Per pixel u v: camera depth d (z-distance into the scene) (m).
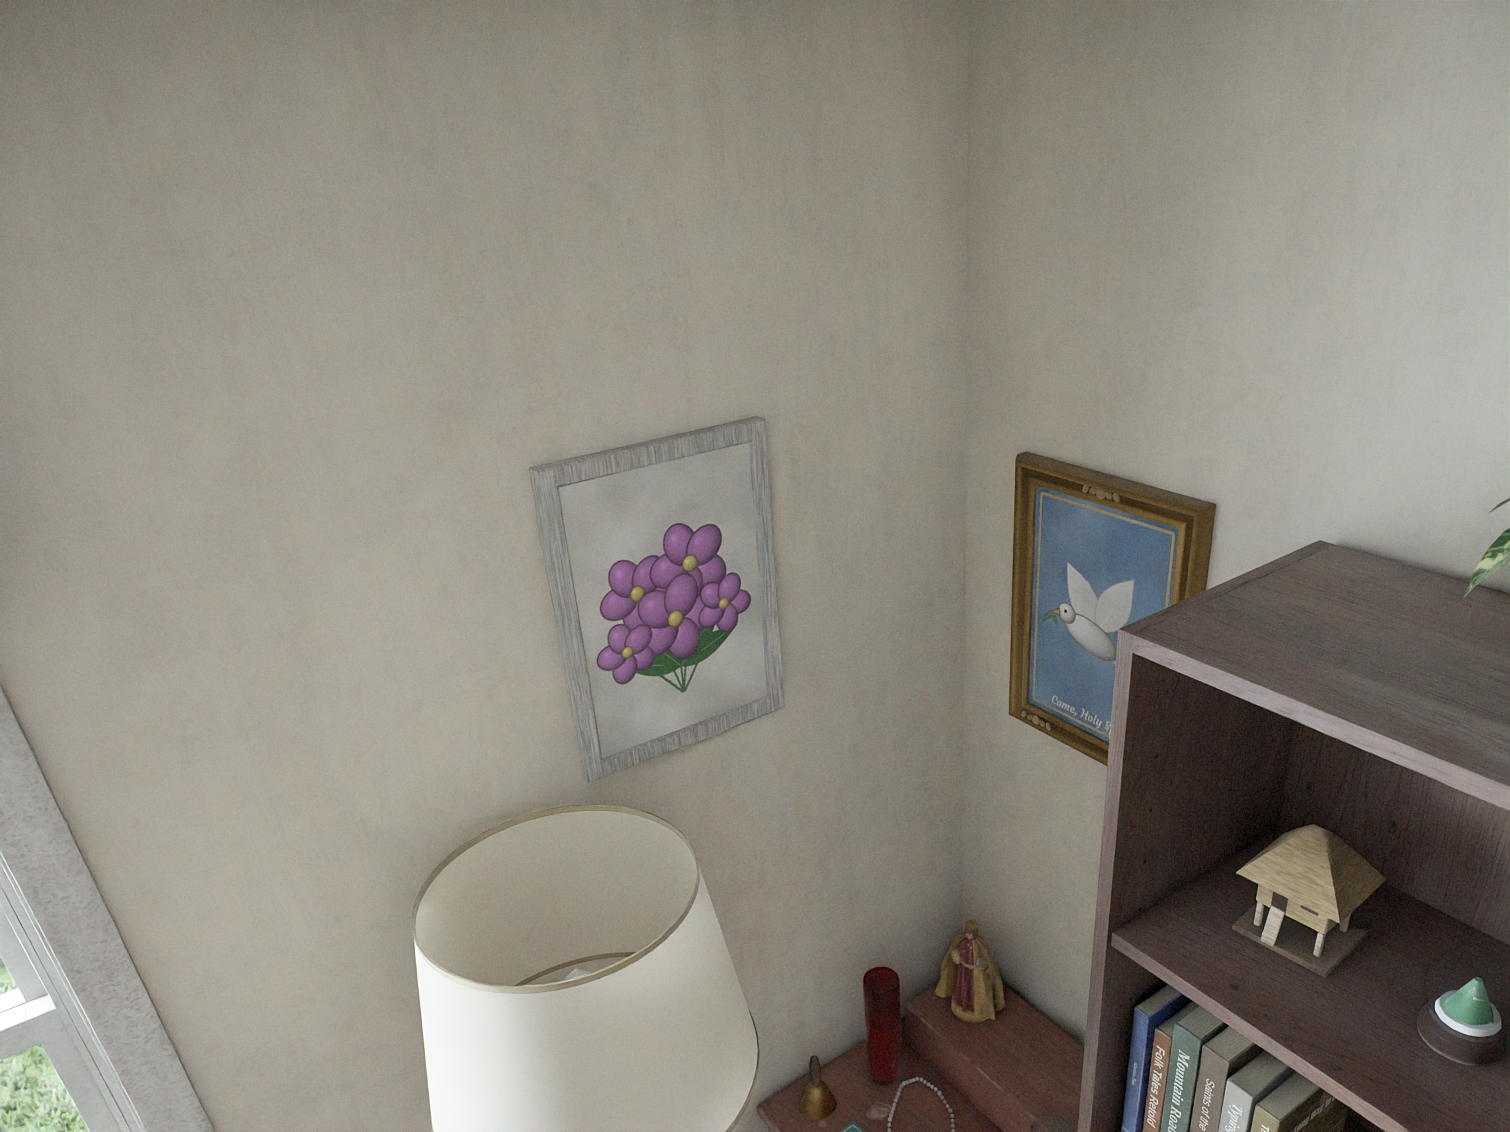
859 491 1.481
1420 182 0.965
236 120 0.934
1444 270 0.973
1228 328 1.165
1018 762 1.703
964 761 1.820
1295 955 1.087
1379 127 0.978
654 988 1.075
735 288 1.263
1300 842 1.065
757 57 1.179
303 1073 1.309
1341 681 0.879
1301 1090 1.127
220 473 1.024
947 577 1.640
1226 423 1.204
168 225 0.933
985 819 1.825
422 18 0.986
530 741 1.324
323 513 1.090
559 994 1.028
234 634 1.083
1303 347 1.103
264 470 1.045
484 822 1.328
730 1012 1.195
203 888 1.157
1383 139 0.979
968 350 1.496
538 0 1.035
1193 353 1.209
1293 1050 0.993
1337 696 0.859
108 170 0.896
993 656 1.668
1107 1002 1.197
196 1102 1.227
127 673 1.040
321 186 0.987
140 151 0.904
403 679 1.202
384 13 0.968
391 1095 1.395
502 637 1.253
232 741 1.120
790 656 1.516
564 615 1.266
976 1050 1.771
